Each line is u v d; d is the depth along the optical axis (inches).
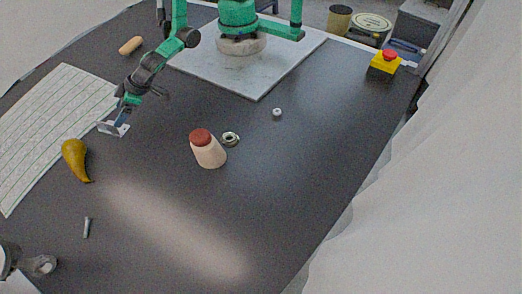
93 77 28.08
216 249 17.75
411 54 54.33
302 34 24.36
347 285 6.97
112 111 25.08
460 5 16.94
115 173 21.25
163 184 20.60
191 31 19.00
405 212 8.23
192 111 24.49
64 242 17.88
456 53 16.66
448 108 10.69
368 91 25.12
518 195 2.65
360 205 17.08
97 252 17.54
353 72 26.63
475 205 3.65
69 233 18.32
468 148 6.34
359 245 8.84
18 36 25.87
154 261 17.27
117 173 21.25
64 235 18.21
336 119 23.38
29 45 28.16
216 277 16.65
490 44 8.75
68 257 17.20
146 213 19.30
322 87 25.53
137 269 16.92
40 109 25.92
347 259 8.93
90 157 22.22
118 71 28.50
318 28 82.32
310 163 21.15
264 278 16.54
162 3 17.61
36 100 26.86
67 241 17.94
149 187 20.48
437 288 2.91
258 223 18.71
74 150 20.39
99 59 30.25
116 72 28.43
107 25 35.27
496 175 4.15
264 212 19.14
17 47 26.88
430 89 21.28
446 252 3.51
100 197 20.07
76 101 26.08
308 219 18.72
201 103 24.98
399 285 4.02
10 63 27.55
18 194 20.06
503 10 7.47
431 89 21.10
